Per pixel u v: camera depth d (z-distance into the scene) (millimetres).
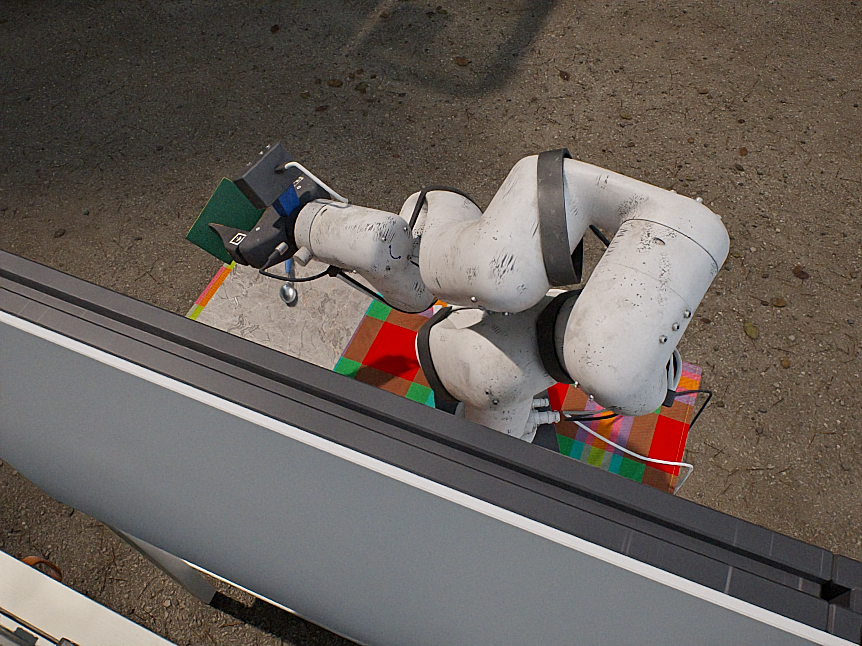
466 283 595
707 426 1890
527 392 696
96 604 886
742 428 1885
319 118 2638
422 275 696
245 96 2721
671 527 349
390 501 393
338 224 776
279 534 587
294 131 2599
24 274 440
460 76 2770
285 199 827
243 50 2894
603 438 1061
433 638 692
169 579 1681
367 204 2379
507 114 2635
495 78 2756
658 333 514
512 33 2932
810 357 2008
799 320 2082
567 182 571
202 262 2245
